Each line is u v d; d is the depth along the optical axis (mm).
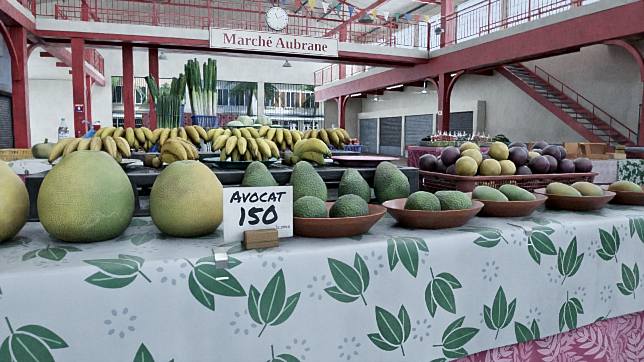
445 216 805
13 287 529
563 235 871
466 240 783
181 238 736
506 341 831
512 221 909
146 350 592
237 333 637
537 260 846
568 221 910
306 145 1180
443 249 762
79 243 689
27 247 657
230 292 630
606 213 1009
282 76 26291
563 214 994
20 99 10084
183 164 736
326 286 684
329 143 1522
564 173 1296
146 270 589
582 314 909
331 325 692
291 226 718
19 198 678
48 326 542
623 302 957
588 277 907
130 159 1132
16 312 528
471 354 826
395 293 731
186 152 1066
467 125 17784
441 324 768
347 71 27776
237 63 25237
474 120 17250
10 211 658
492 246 803
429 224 820
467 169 1171
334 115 27799
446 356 777
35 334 536
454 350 785
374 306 719
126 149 1020
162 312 597
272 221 704
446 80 14364
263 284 647
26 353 533
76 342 556
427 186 1331
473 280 791
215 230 801
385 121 24618
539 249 846
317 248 684
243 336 640
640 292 976
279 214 708
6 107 11611
